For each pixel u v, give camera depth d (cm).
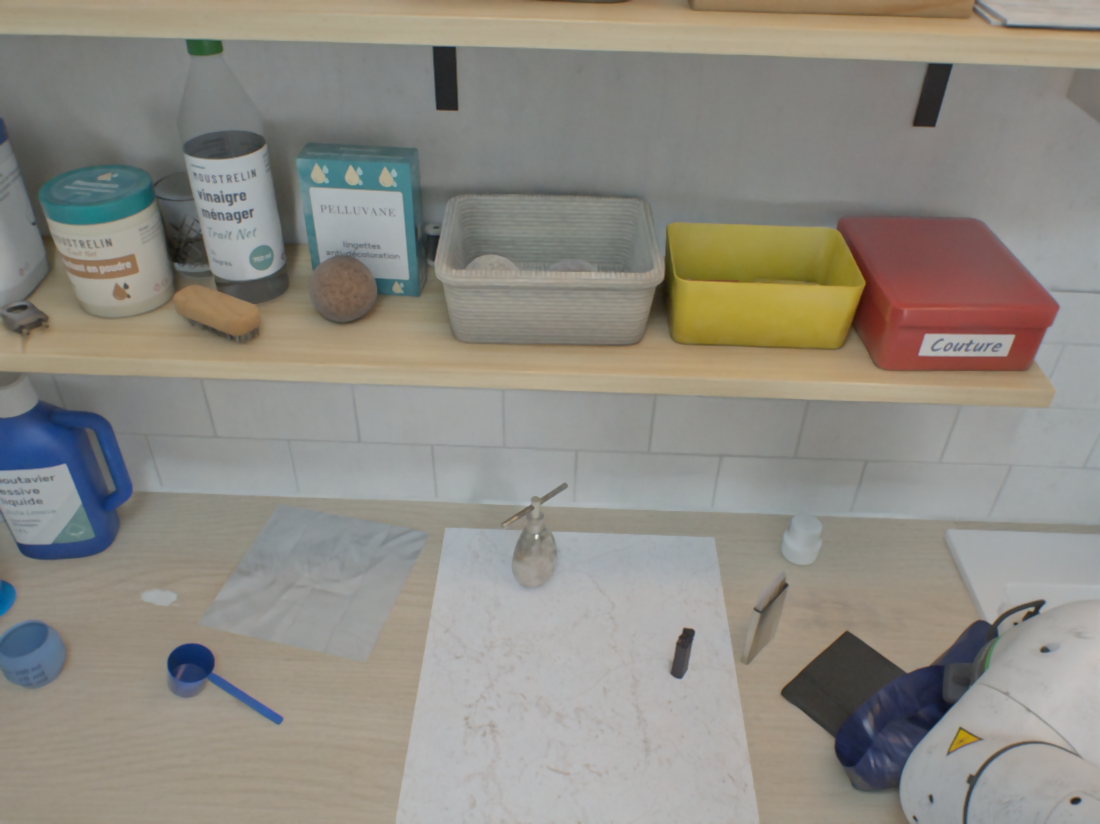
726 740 99.5
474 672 106.0
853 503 127.8
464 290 84.8
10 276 91.5
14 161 91.0
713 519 127.5
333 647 108.3
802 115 95.0
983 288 85.8
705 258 97.5
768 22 66.9
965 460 122.2
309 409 120.0
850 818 92.7
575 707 102.5
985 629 102.9
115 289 89.5
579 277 83.4
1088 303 106.7
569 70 92.9
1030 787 56.1
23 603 112.6
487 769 96.1
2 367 87.3
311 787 94.1
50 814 91.0
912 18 69.1
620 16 67.3
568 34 66.8
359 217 91.2
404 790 94.0
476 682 104.9
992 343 85.3
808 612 114.4
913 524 127.6
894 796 94.7
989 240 94.1
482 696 103.4
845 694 102.9
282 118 96.8
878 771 89.3
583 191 101.0
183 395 119.2
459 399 118.3
